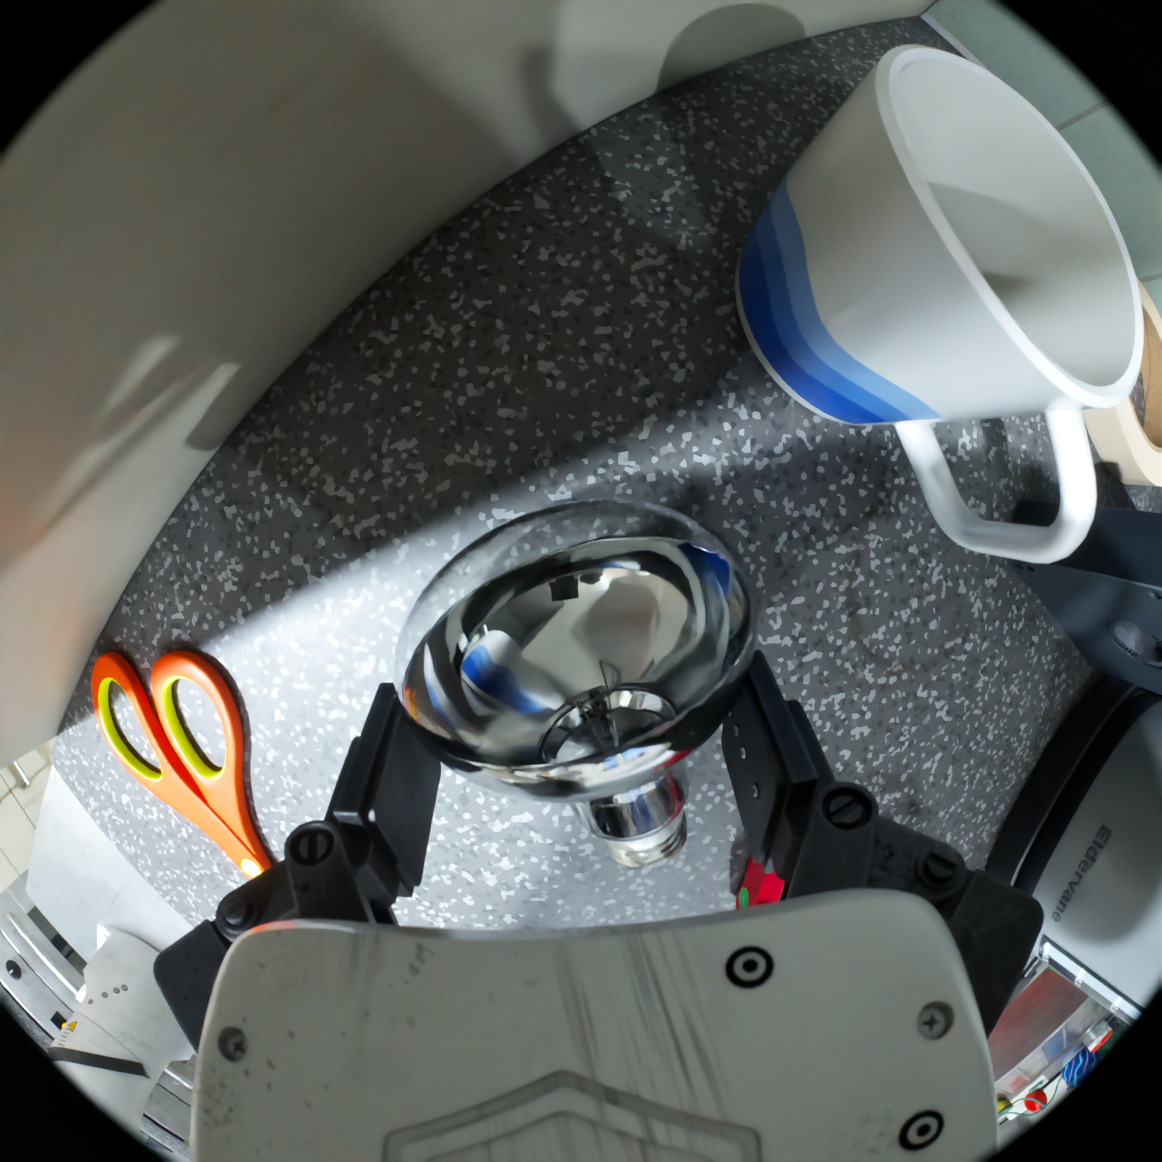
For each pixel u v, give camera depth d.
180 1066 0.509
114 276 0.059
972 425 0.155
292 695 0.158
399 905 0.171
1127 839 0.112
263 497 0.148
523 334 0.146
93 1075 0.139
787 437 0.153
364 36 0.052
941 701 0.169
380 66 0.063
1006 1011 0.374
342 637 0.156
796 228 0.092
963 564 0.162
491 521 0.153
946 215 0.107
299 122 0.064
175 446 0.122
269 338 0.123
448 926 0.173
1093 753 0.156
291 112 0.060
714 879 0.175
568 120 0.125
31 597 0.095
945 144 0.081
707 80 0.132
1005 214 0.087
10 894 0.452
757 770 0.098
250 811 0.163
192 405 0.116
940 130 0.076
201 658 0.152
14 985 0.292
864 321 0.088
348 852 0.083
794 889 0.068
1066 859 0.141
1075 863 0.135
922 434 0.130
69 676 0.144
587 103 0.120
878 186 0.061
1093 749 0.158
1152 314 0.126
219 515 0.148
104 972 0.270
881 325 0.084
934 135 0.080
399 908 0.171
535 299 0.144
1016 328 0.057
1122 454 0.143
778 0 0.093
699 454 0.153
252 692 0.157
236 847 0.157
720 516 0.156
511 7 0.064
